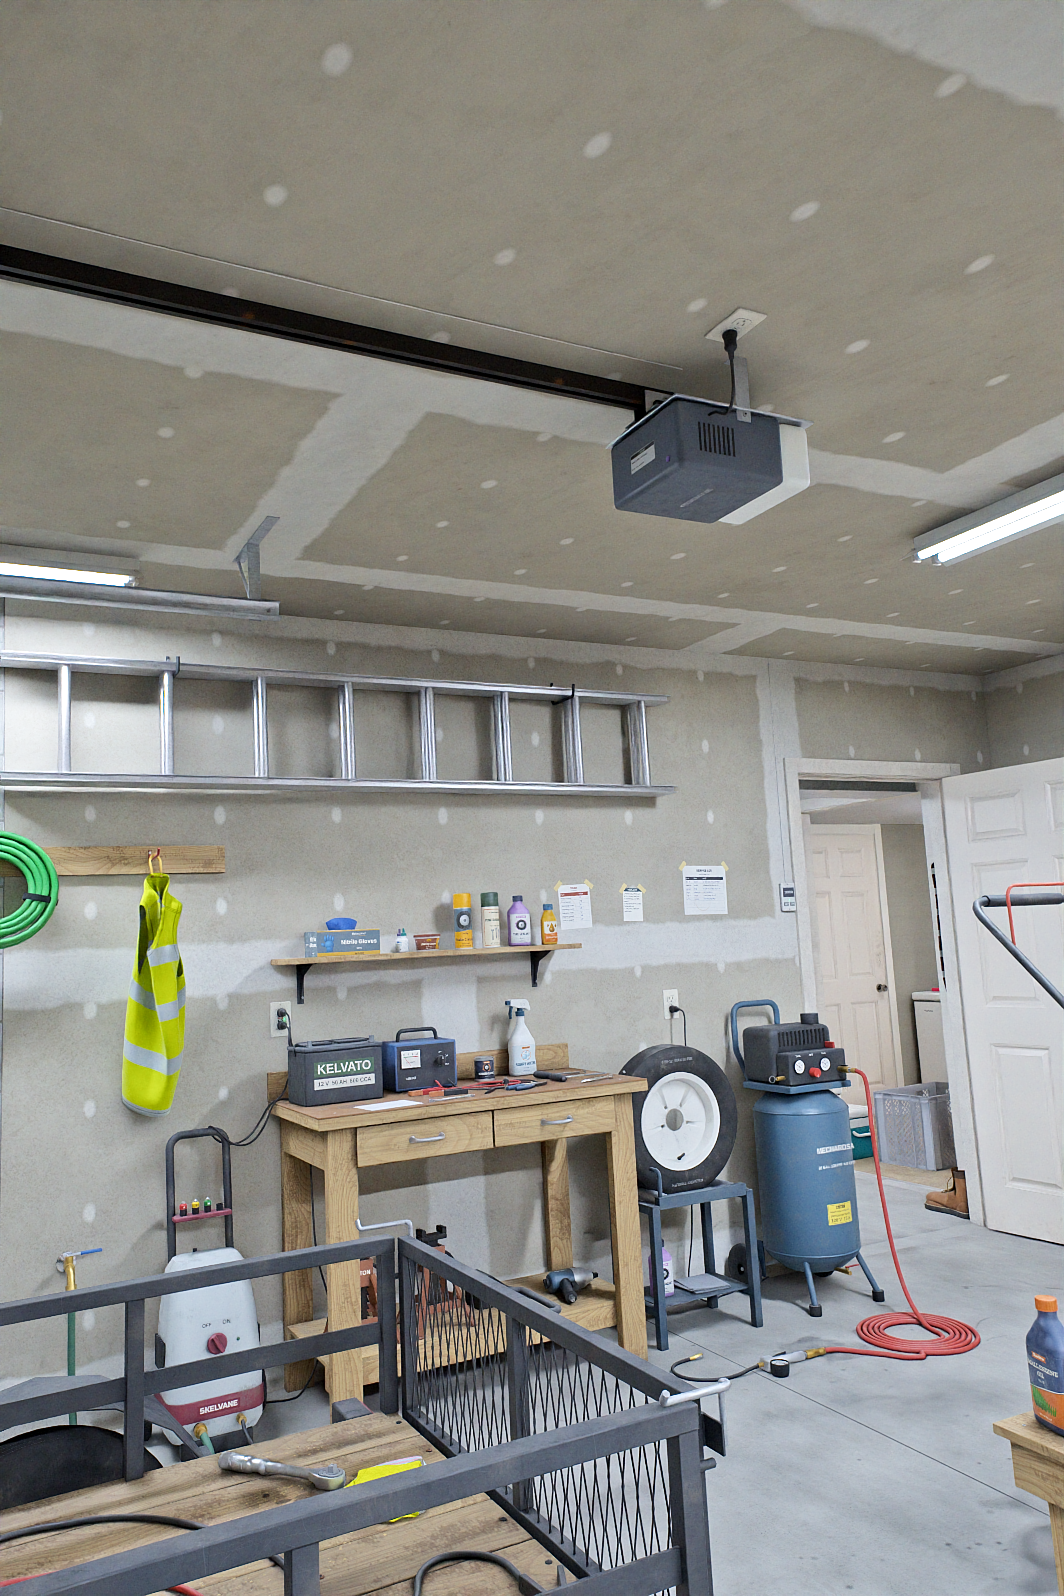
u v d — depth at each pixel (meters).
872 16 1.563
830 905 8.487
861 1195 6.028
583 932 4.498
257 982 3.891
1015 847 5.166
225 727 3.954
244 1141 3.804
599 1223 4.364
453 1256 4.083
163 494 2.997
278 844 3.985
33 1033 3.559
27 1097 3.529
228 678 3.926
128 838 3.760
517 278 2.109
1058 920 4.989
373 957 3.881
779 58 1.624
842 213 1.974
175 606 3.208
